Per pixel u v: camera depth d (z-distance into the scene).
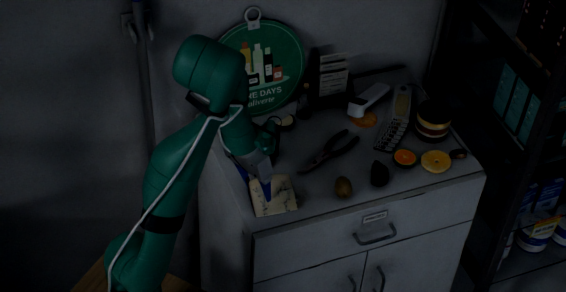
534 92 2.056
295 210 1.936
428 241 2.160
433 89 2.403
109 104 2.042
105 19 1.871
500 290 2.713
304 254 1.986
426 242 2.160
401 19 2.223
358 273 2.137
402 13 2.209
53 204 2.200
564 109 2.042
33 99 1.946
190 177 1.454
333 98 2.167
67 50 1.889
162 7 1.907
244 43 2.037
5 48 1.824
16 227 2.206
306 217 1.924
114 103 2.046
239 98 1.706
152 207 1.464
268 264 1.958
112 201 2.277
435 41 2.314
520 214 2.279
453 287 2.710
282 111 2.169
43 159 2.082
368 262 2.119
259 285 2.003
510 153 2.117
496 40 2.055
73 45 1.886
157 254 1.522
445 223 2.132
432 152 2.084
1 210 2.145
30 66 1.880
